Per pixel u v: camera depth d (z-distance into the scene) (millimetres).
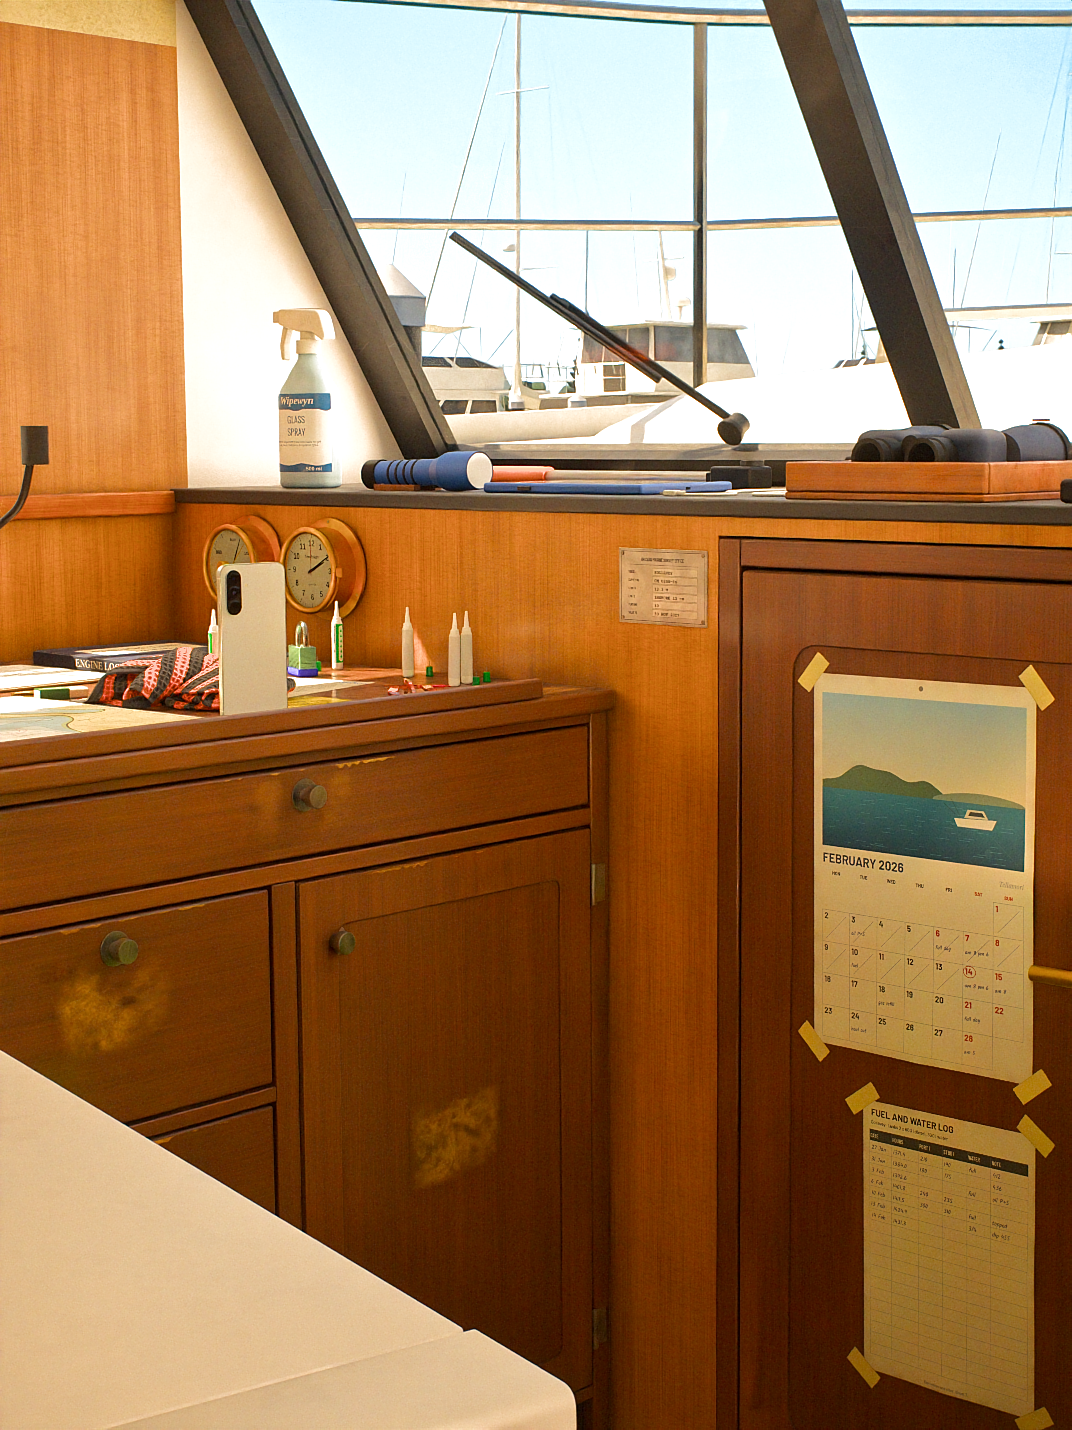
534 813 2537
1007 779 2249
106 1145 1083
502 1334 2566
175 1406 793
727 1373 2578
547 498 2645
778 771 2445
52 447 3001
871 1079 2400
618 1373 2704
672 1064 2597
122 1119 2155
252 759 2220
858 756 2372
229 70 3131
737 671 2472
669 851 2570
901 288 2656
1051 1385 2280
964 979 2306
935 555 2281
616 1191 2678
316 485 3070
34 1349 842
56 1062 2095
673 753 2552
